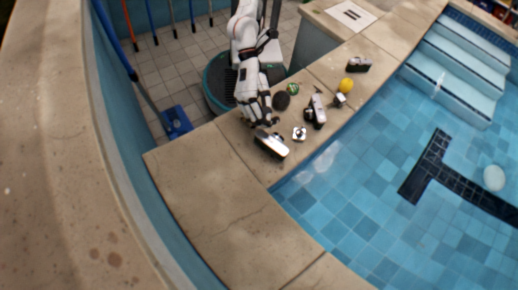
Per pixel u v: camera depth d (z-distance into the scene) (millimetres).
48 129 213
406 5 1701
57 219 113
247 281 290
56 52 340
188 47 2028
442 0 1947
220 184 518
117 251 122
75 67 332
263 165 597
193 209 435
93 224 137
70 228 114
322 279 312
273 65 1303
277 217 464
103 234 132
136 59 1751
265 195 516
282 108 773
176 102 1522
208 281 225
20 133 176
